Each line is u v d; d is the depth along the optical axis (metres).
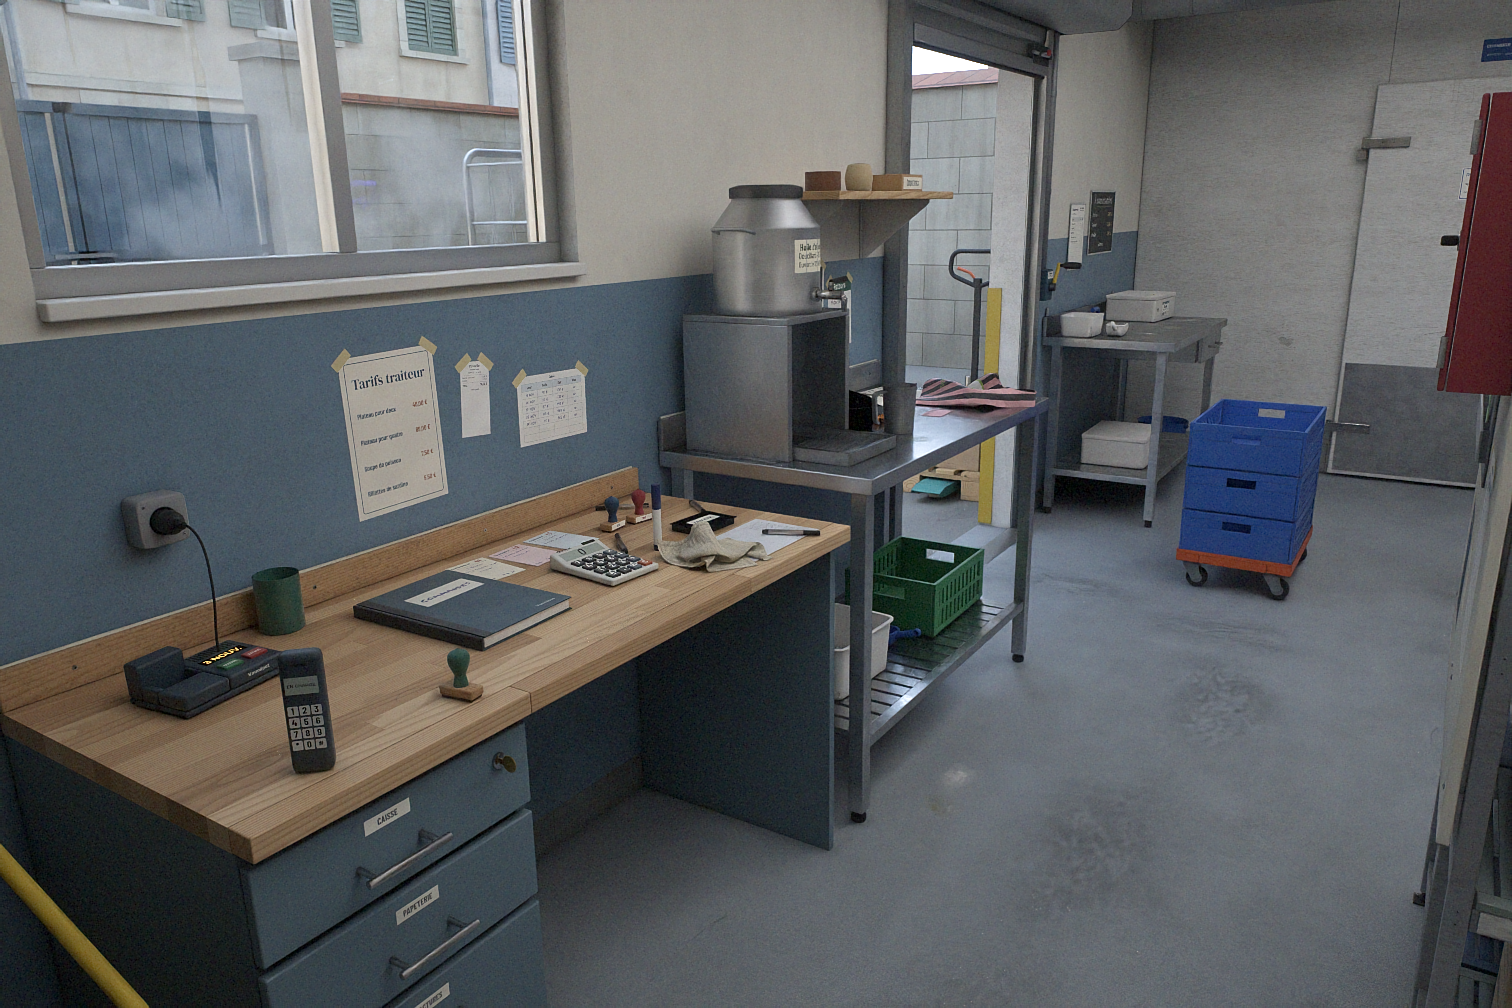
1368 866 2.438
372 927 1.373
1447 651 3.583
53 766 1.439
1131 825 2.614
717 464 2.595
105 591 1.605
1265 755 2.932
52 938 1.593
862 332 3.520
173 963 1.375
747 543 2.117
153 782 1.307
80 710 1.501
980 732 3.086
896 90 3.414
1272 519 3.989
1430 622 3.830
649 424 2.646
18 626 1.511
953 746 3.009
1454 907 1.457
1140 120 5.936
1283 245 5.805
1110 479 5.035
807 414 2.810
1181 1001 2.037
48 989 1.614
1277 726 3.093
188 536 1.658
